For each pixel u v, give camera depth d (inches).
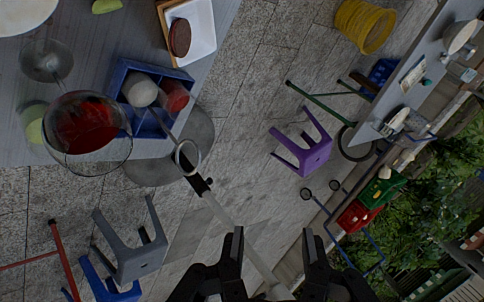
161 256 67.30
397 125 71.81
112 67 23.08
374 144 104.32
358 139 65.04
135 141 29.16
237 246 9.18
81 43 20.71
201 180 55.93
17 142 22.55
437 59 61.64
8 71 19.27
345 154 111.44
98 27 20.69
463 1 51.24
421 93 69.64
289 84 73.02
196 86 29.16
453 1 49.09
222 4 25.08
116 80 23.02
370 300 7.41
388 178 107.38
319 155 82.78
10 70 19.30
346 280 7.95
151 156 31.76
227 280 8.02
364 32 63.14
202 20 23.50
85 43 20.86
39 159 24.49
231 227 51.17
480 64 93.01
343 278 8.06
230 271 8.29
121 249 61.03
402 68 54.51
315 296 7.30
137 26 22.18
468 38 56.05
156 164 58.81
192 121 57.18
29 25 16.16
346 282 7.92
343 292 8.13
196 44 24.79
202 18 23.36
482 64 93.59
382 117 64.88
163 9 21.08
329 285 8.22
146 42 23.38
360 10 70.27
